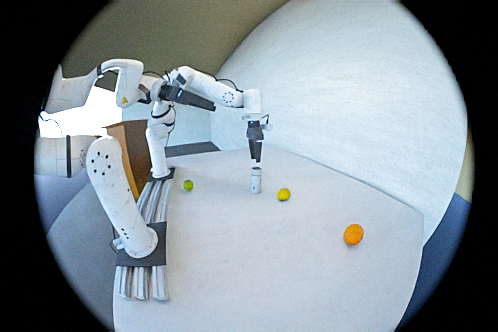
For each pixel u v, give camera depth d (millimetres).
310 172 913
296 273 266
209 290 214
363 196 587
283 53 1226
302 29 858
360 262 247
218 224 444
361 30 401
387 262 201
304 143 1297
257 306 184
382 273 177
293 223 456
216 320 140
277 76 1436
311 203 569
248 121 538
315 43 824
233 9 992
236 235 402
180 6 675
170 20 910
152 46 1449
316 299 183
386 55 358
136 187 1561
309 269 272
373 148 682
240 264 299
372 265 219
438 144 222
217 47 2234
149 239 265
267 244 369
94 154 126
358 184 723
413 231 250
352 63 625
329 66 814
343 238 355
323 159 1116
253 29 1586
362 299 135
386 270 178
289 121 1435
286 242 374
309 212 510
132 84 208
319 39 766
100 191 149
